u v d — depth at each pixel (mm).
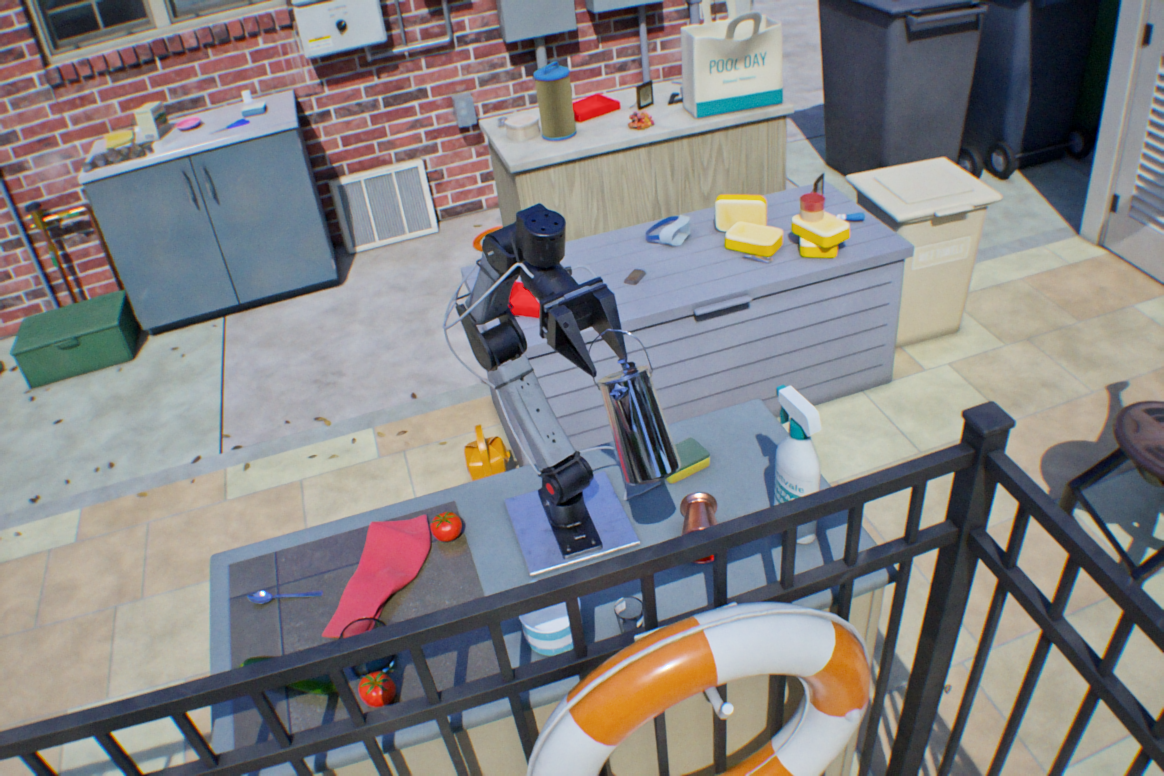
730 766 1728
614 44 4745
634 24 4717
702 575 1564
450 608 1181
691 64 3307
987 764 2162
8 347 4457
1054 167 4838
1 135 4000
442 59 4515
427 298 4333
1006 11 4332
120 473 3499
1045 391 3303
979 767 2159
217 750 1362
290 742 1215
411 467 3347
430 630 1160
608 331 1288
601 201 3446
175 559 3070
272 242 4234
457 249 4706
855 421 3290
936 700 1697
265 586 1640
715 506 1641
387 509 1781
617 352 1290
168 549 3114
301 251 4306
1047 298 3801
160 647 2752
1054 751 2160
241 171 4000
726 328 3051
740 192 3611
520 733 1354
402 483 3279
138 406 3870
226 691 1112
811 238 3052
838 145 4892
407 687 1433
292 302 4455
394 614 1560
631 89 3756
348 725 1236
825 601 1495
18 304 4475
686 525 1577
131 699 1098
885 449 3152
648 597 1264
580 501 1643
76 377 4130
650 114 3494
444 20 4410
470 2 4397
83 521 3278
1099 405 3203
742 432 1856
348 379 3856
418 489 3246
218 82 4226
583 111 3595
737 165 3539
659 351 3017
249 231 4167
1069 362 3427
